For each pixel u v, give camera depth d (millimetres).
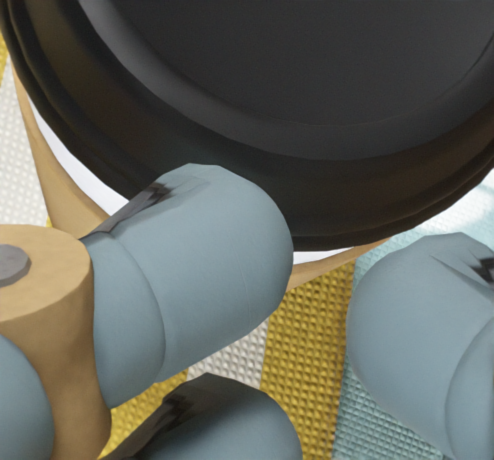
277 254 97
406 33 144
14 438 79
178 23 137
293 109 138
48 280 85
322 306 243
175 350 92
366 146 136
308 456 235
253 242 96
